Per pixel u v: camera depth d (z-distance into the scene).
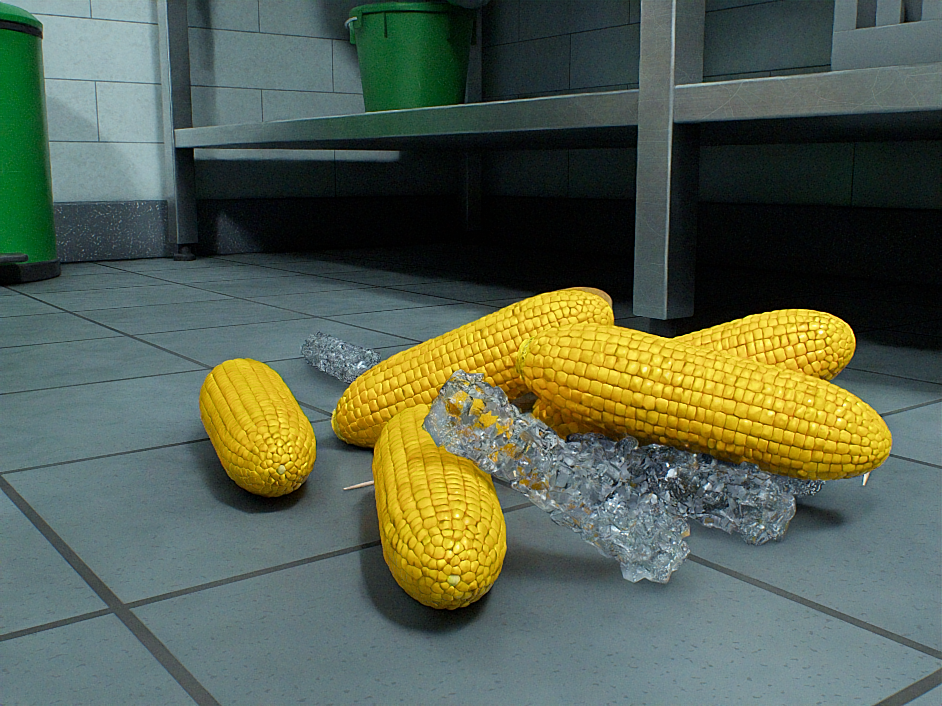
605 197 1.836
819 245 1.475
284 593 0.372
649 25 0.820
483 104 1.011
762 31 1.530
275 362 0.819
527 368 0.475
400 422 0.439
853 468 0.419
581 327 0.471
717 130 0.966
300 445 0.459
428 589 0.332
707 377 0.436
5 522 0.448
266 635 0.339
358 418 0.547
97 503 0.473
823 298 1.220
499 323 0.519
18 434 0.597
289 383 0.738
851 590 0.374
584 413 0.461
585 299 0.511
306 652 0.327
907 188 1.370
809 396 0.422
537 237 1.981
